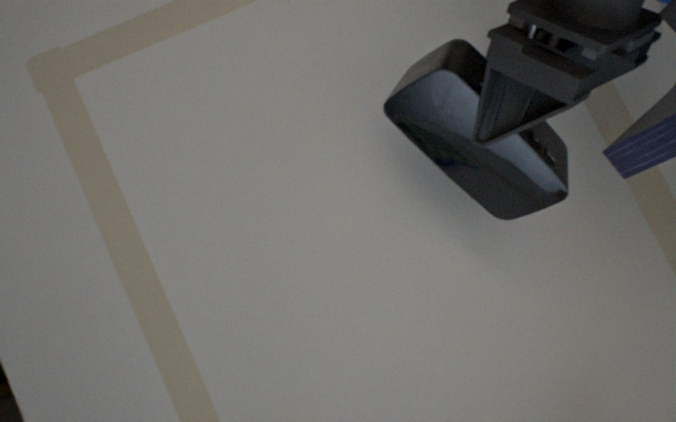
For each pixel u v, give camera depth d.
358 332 0.695
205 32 0.733
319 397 0.689
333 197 0.711
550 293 0.696
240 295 0.701
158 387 0.693
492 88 0.483
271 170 0.715
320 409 0.687
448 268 0.700
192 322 0.699
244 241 0.707
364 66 0.725
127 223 0.711
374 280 0.700
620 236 0.701
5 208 0.716
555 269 0.698
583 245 0.700
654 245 0.699
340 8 0.733
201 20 0.734
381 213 0.708
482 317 0.694
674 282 0.694
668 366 0.685
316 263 0.703
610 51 0.425
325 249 0.705
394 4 0.732
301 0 0.735
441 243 0.703
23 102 0.728
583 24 0.440
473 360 0.690
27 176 0.719
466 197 0.708
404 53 0.726
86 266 0.708
